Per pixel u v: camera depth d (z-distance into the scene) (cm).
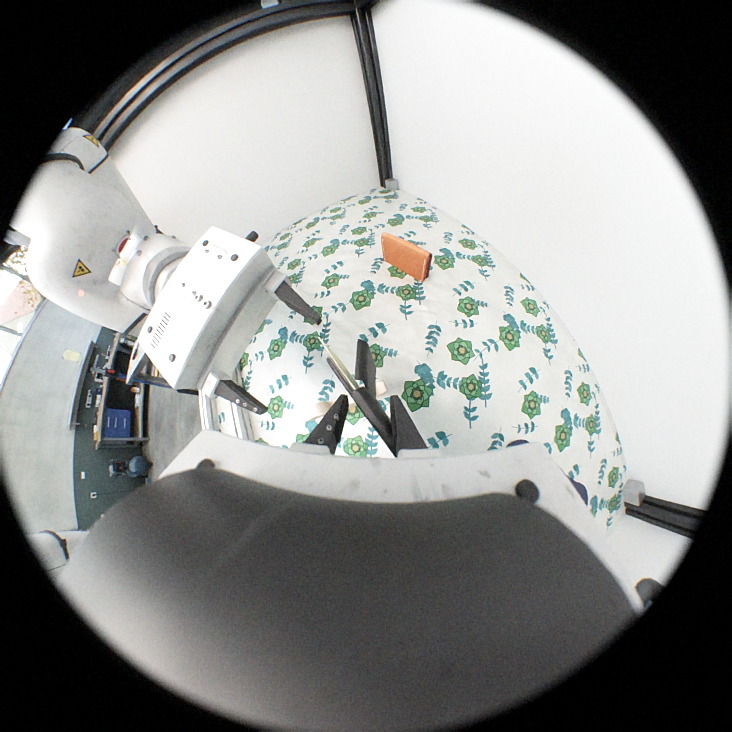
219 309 8.7
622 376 10.7
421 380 25.2
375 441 24.1
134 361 57.0
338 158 33.7
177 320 7.9
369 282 32.6
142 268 7.1
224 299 8.7
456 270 29.4
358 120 23.6
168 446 141.0
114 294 6.5
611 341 11.9
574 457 14.5
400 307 29.5
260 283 10.7
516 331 23.4
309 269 38.1
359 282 33.2
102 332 131.6
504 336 23.8
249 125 16.2
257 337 35.3
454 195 28.8
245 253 8.8
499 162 14.3
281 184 35.2
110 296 6.0
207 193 26.0
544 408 18.8
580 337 17.9
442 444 21.8
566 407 17.5
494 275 27.2
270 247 47.4
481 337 24.7
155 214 20.5
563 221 11.9
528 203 15.5
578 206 8.4
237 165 24.1
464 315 26.5
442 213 35.7
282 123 19.1
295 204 43.3
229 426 30.5
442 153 21.9
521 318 23.7
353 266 35.0
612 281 8.9
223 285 8.5
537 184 11.8
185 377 8.2
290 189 37.9
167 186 17.3
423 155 26.2
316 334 31.7
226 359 11.3
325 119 21.5
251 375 32.7
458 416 22.4
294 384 29.7
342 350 29.5
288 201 41.3
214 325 9.0
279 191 36.9
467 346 24.9
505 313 24.7
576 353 18.9
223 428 30.8
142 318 9.0
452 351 25.3
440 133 17.8
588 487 11.6
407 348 27.1
